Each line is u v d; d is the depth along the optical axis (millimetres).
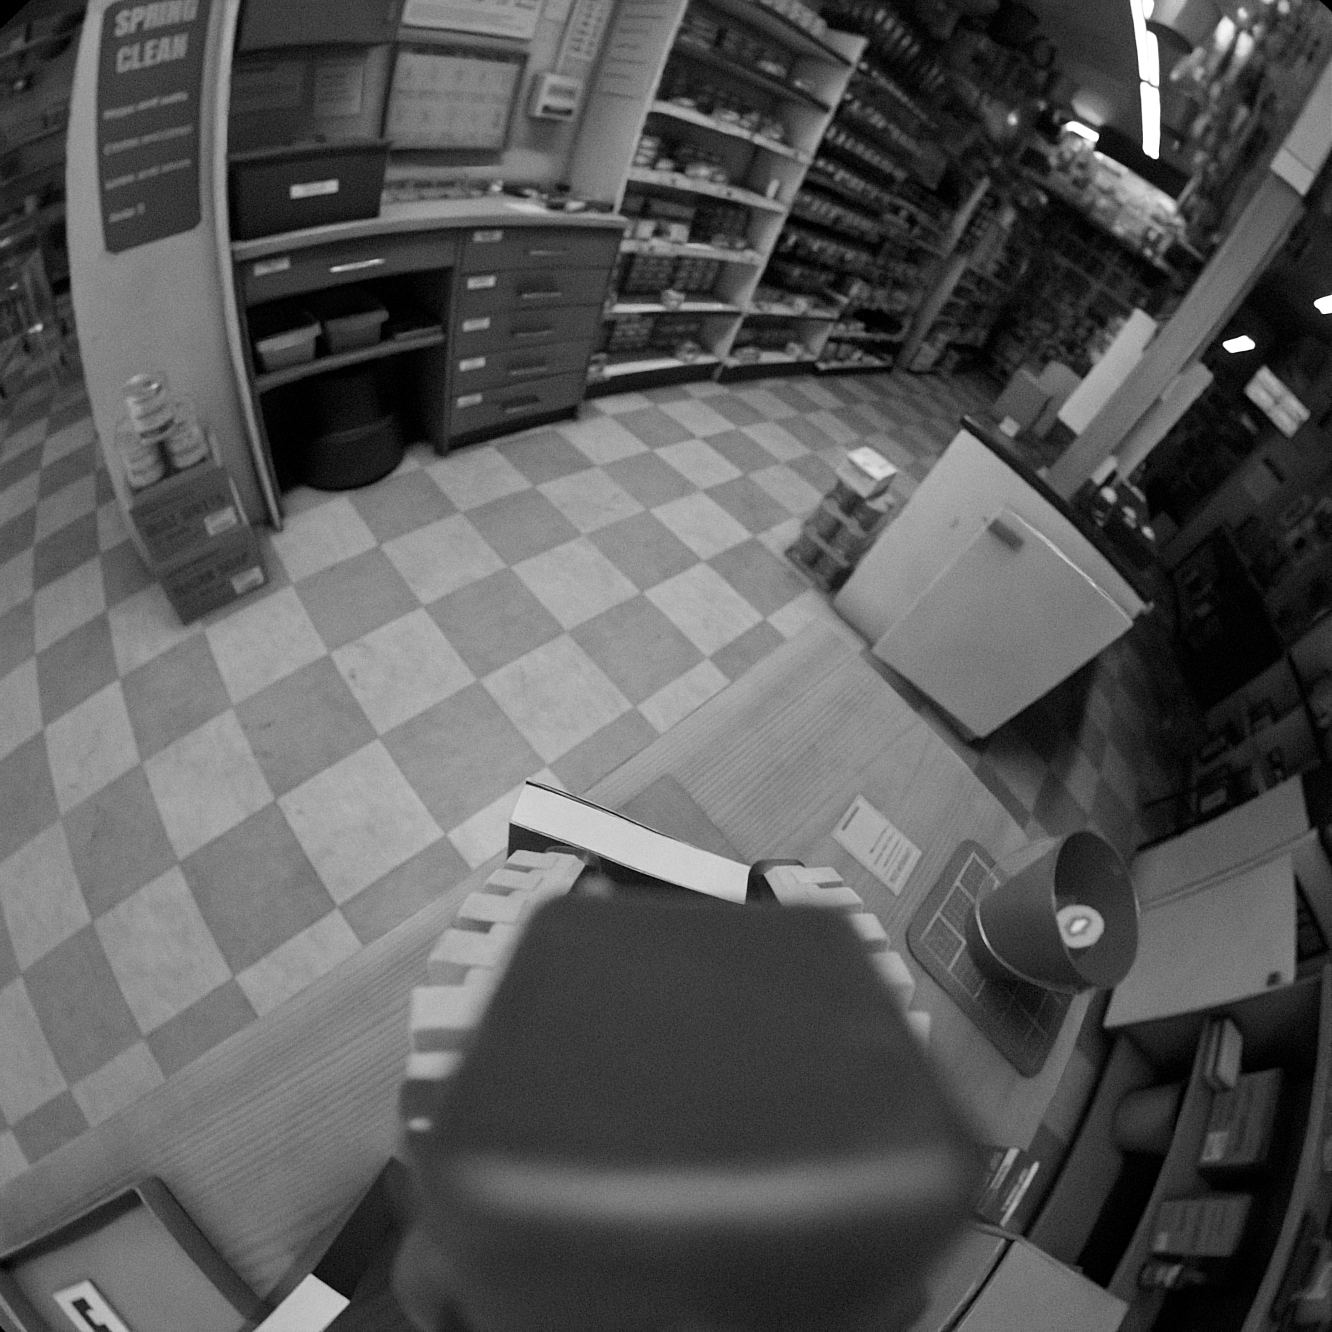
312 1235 198
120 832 826
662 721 1464
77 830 771
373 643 1323
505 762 1268
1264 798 1196
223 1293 118
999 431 1307
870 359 3648
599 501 1888
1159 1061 1111
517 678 1403
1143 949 1278
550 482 1874
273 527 1413
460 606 1471
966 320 4350
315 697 1191
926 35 1386
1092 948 426
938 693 1670
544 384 1861
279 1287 114
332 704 1198
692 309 2180
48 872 683
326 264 943
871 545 1985
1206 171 654
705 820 490
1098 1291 125
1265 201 392
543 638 1496
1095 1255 699
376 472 1606
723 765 533
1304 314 2054
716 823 496
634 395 2415
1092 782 1912
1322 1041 479
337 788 1097
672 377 2539
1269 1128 510
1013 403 1300
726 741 549
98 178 346
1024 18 912
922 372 4488
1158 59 785
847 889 105
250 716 1103
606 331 2260
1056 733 1998
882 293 3081
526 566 1622
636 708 1462
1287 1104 547
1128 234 2855
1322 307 1604
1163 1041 1083
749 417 2620
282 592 1309
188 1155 194
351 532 1495
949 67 1485
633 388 2416
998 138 2138
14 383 1310
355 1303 173
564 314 1641
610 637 1567
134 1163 164
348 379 1320
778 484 2312
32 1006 503
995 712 1580
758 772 540
